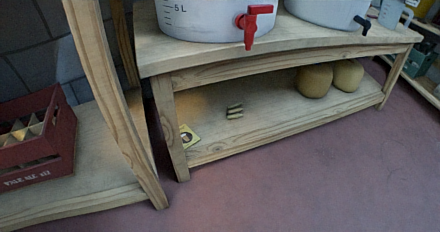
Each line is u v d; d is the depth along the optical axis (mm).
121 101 361
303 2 532
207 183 778
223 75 517
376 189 746
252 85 969
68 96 860
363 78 1069
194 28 422
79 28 242
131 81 888
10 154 439
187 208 710
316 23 557
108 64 304
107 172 630
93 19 244
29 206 506
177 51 424
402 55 803
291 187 771
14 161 459
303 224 672
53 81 771
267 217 694
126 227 643
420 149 879
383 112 1065
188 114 839
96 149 687
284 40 477
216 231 659
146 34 485
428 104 1156
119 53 847
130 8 732
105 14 701
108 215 664
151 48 434
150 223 663
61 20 623
